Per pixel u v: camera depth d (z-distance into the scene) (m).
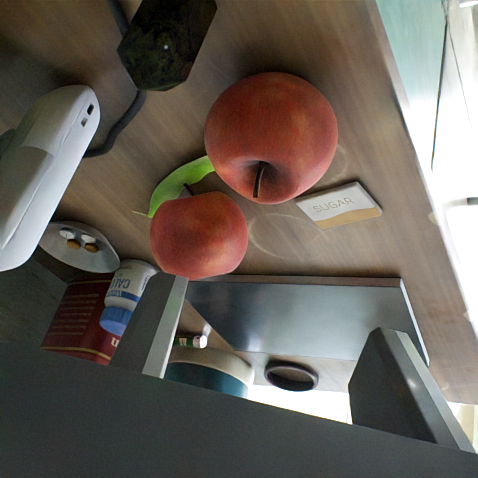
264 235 0.472
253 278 0.532
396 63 0.332
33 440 0.060
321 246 0.464
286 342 0.631
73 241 0.553
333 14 0.280
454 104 0.495
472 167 0.569
